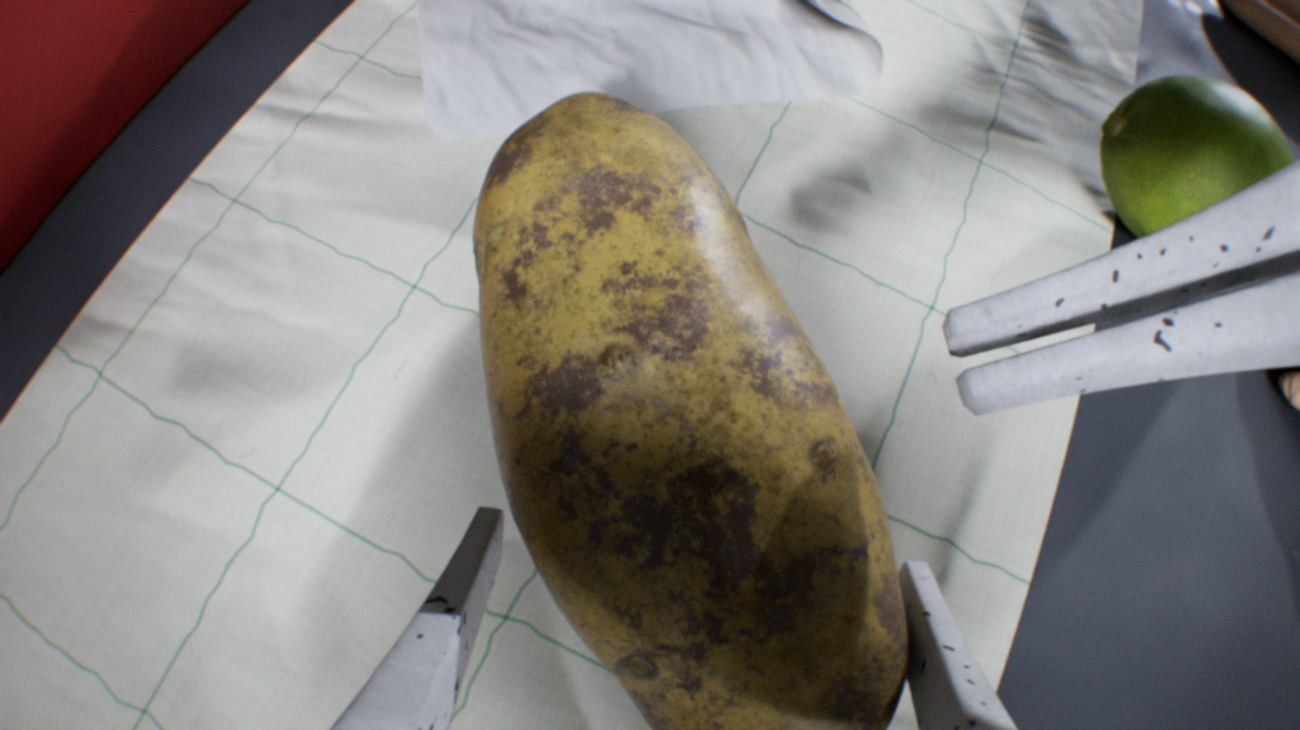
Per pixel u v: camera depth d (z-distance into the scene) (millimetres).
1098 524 204
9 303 196
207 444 187
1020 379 95
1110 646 191
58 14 177
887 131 249
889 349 217
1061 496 207
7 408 185
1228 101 198
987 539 199
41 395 187
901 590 120
